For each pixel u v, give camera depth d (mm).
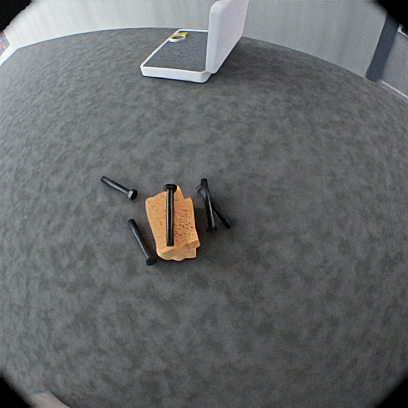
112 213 729
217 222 694
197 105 884
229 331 571
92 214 733
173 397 497
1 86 1323
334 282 594
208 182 746
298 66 973
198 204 720
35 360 530
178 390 507
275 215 689
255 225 682
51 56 1321
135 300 619
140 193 749
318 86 908
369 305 549
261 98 882
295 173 739
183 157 790
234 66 981
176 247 559
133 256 670
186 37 1045
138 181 767
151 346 564
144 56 1083
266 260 640
